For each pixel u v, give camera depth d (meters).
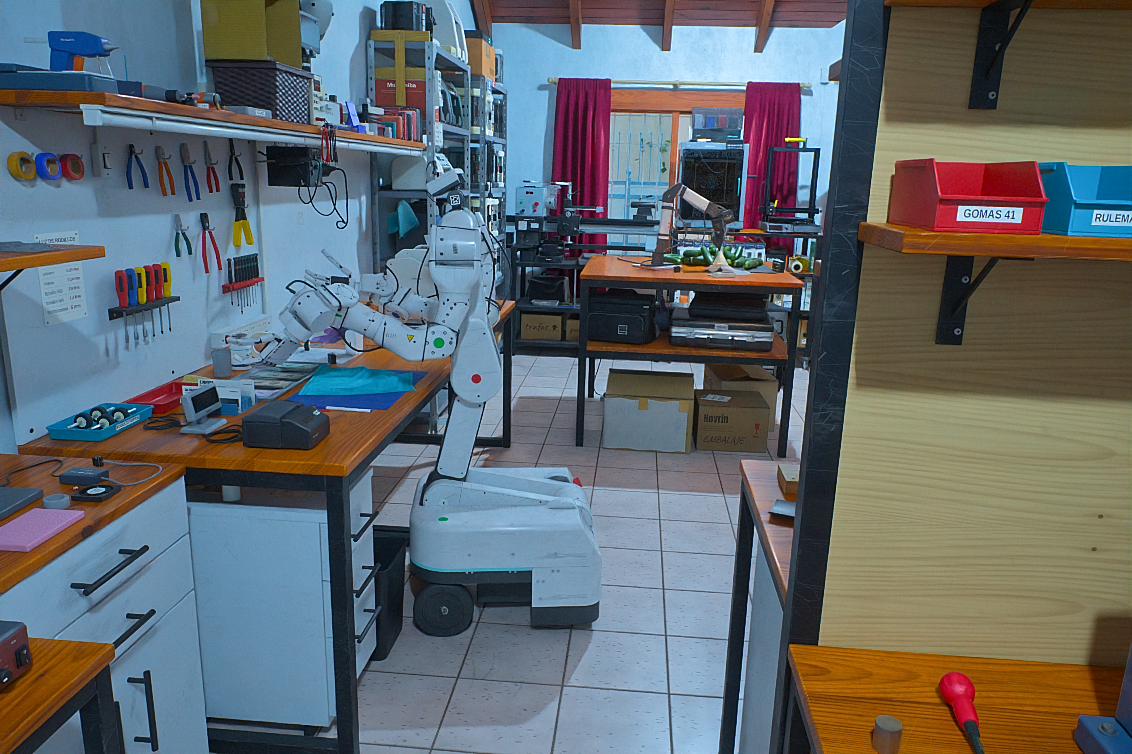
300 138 2.600
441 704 2.200
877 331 0.984
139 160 2.170
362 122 3.319
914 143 0.930
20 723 0.925
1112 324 0.959
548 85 6.675
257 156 2.843
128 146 2.148
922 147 0.930
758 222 6.669
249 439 1.844
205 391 1.969
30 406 1.842
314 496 1.985
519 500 2.584
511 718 2.152
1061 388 0.982
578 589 2.498
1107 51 0.891
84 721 1.076
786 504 1.409
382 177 4.327
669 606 2.740
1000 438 1.003
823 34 6.411
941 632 1.070
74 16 1.951
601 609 2.708
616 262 4.734
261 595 1.949
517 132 6.784
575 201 6.766
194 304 2.506
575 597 2.504
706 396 4.417
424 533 2.433
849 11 0.923
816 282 6.101
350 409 2.152
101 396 2.087
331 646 1.969
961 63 0.906
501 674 2.340
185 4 2.414
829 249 0.965
